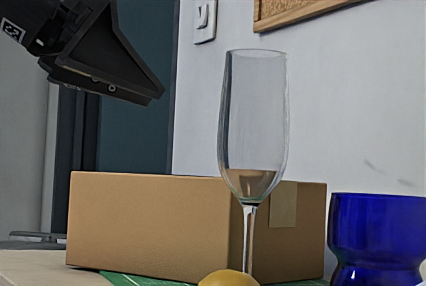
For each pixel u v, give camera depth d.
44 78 2.609
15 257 1.036
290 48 1.152
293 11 1.122
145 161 2.487
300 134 1.111
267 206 0.840
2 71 2.556
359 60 0.991
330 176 1.034
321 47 1.074
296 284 0.861
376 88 0.954
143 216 0.863
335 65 1.040
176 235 0.832
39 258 1.036
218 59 1.382
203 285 0.552
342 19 1.032
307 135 1.093
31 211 2.584
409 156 0.890
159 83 0.607
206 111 1.416
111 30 0.585
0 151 2.549
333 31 1.050
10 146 2.561
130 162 2.469
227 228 0.793
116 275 0.866
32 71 2.594
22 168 2.575
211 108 1.397
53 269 0.925
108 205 0.898
